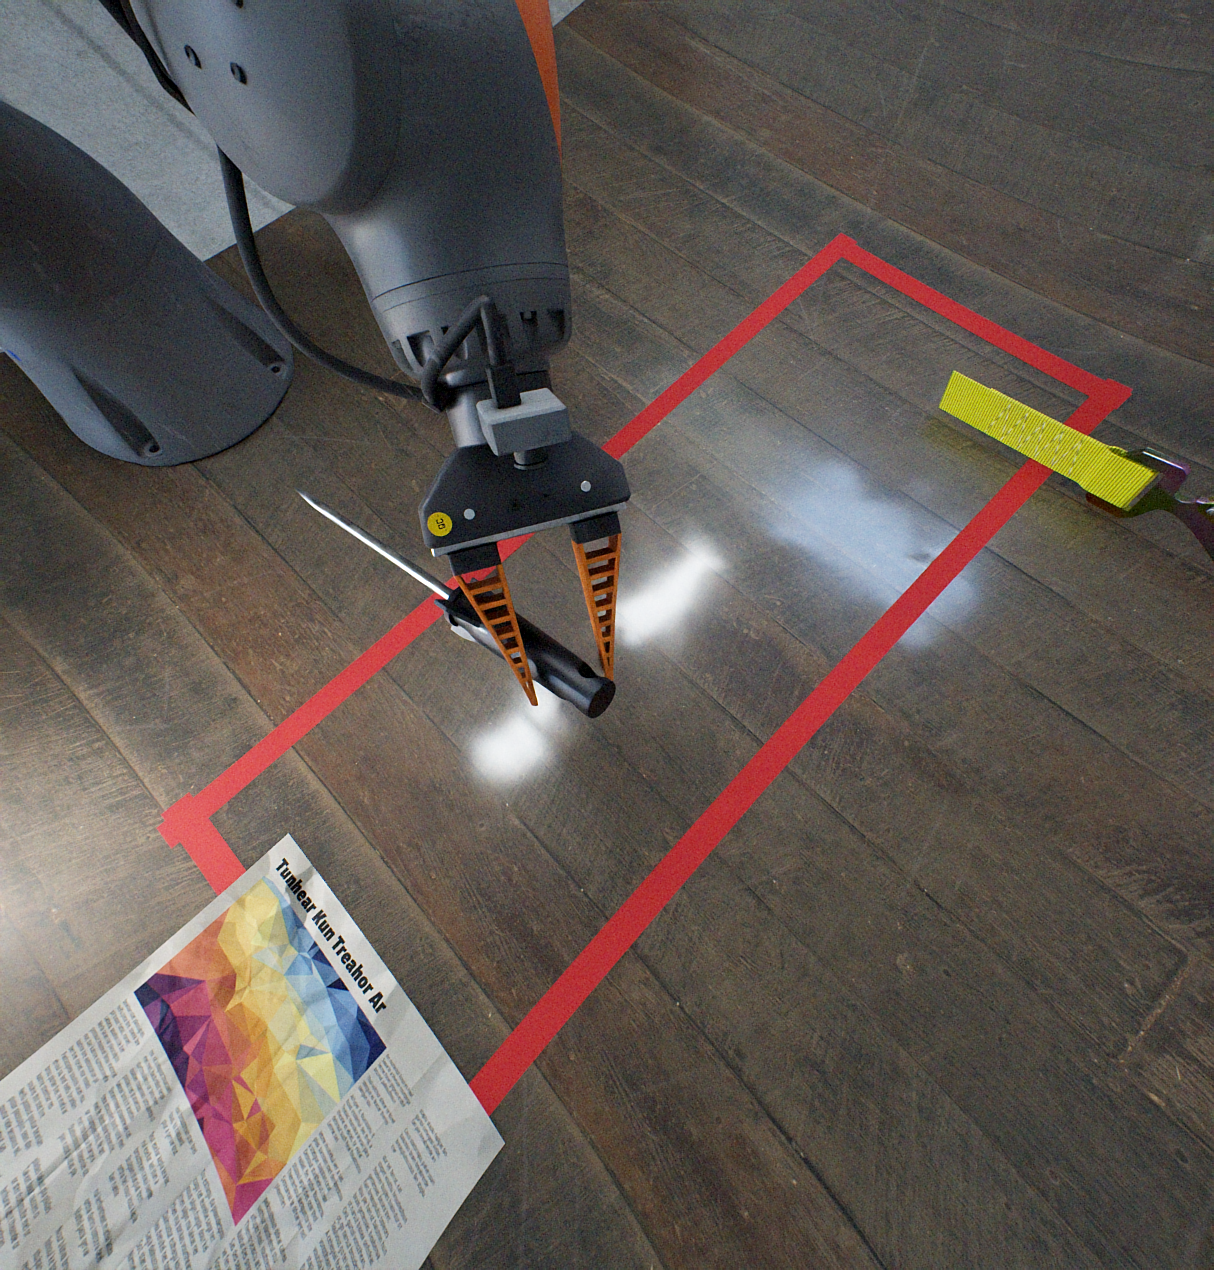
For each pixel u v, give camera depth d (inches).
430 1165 20.82
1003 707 25.01
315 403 32.64
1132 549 27.18
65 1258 21.24
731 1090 20.98
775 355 32.18
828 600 27.07
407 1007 22.32
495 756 25.36
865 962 22.07
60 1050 22.84
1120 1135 20.51
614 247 35.63
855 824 23.69
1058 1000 21.52
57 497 31.12
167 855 24.74
